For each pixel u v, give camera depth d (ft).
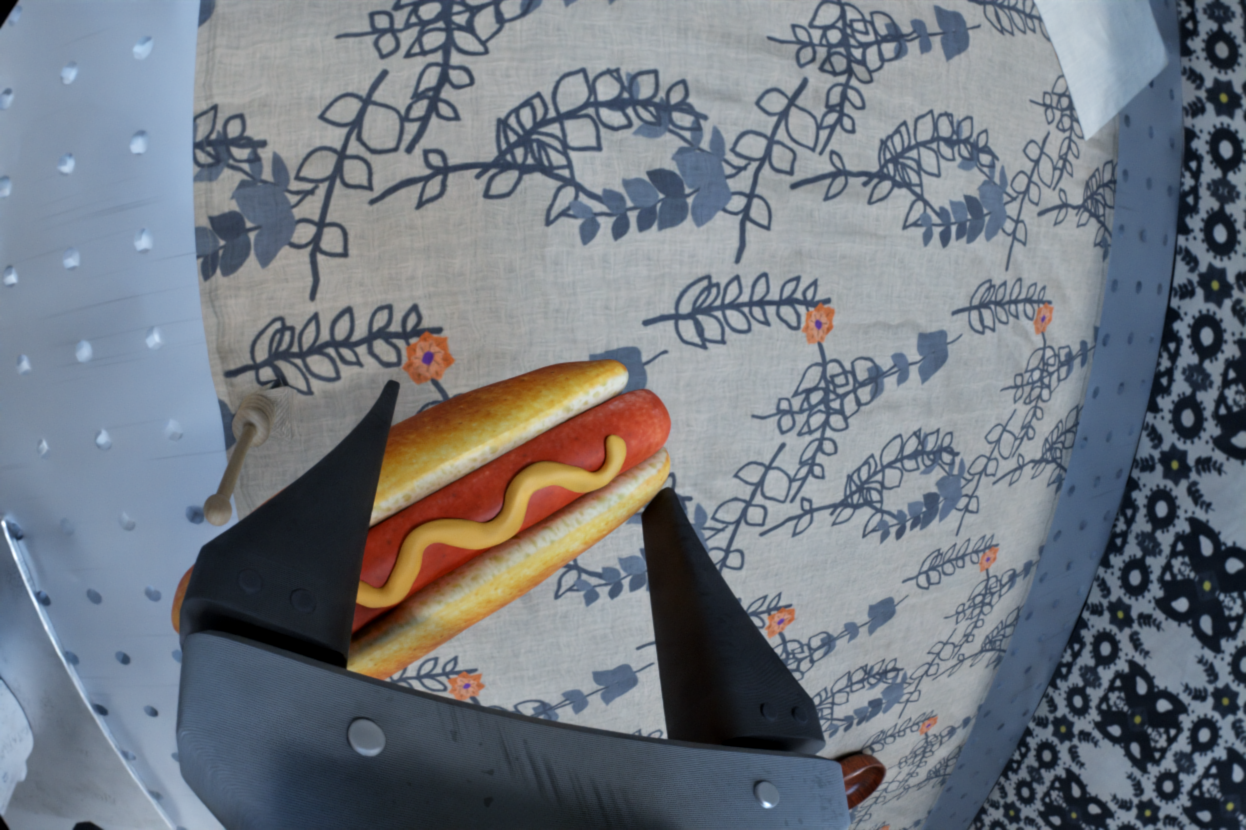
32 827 1.090
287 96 0.852
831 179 1.205
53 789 1.058
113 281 0.845
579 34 0.968
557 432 0.585
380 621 0.516
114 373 0.898
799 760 0.415
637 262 1.151
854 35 1.106
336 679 0.287
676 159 1.103
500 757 0.308
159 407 0.952
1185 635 1.725
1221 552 1.603
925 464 1.565
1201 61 1.342
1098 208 1.482
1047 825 2.305
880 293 1.338
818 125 1.152
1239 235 1.414
